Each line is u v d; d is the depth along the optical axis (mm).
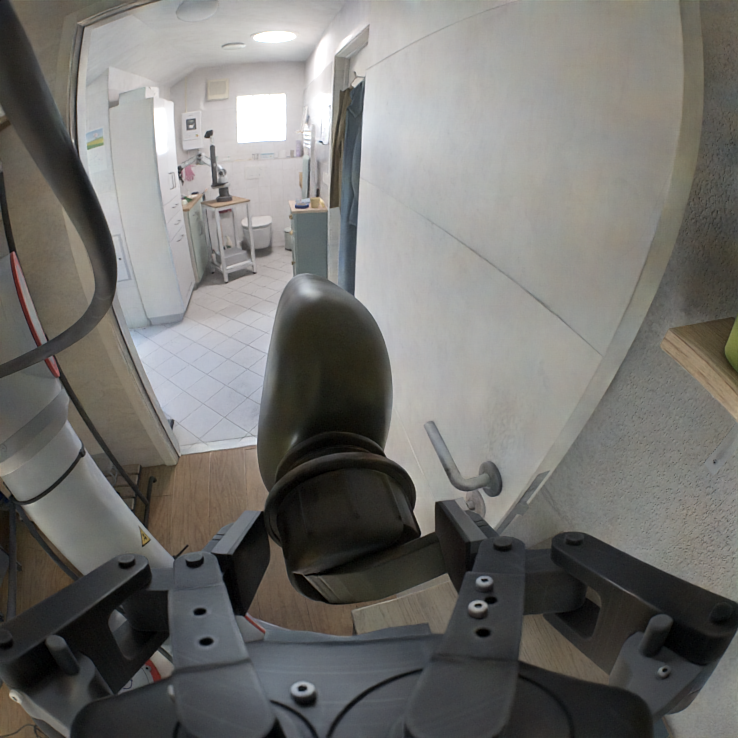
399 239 737
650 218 192
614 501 439
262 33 1816
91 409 1216
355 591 92
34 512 162
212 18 1315
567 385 310
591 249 258
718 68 128
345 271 1819
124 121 1572
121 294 2317
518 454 400
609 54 163
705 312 281
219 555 78
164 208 2092
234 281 3318
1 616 499
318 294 162
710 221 247
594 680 295
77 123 619
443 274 553
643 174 186
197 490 1463
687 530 299
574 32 183
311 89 2710
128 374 1176
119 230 2025
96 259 62
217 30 1583
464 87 385
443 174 498
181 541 1240
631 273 221
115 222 1977
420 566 92
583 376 288
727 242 231
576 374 297
